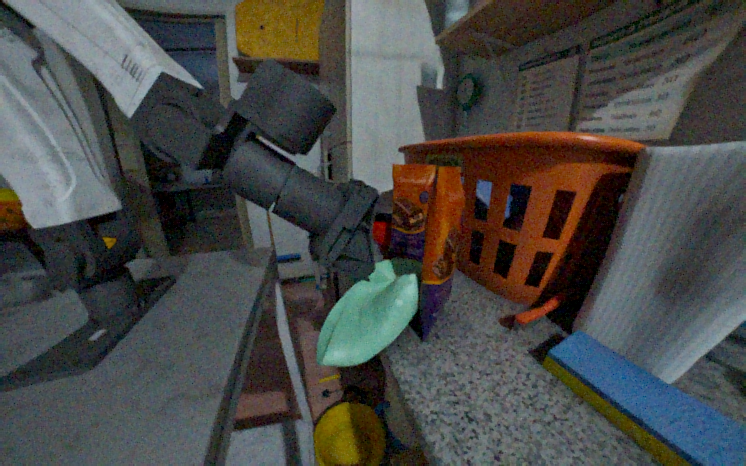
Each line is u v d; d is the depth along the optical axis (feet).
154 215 5.783
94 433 0.407
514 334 0.807
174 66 0.507
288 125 0.523
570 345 0.644
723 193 0.393
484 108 2.154
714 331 0.424
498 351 0.733
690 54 0.817
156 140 0.468
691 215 0.436
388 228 1.448
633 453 0.397
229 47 3.845
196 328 0.786
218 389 0.560
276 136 0.528
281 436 1.982
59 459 0.369
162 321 0.803
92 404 0.462
